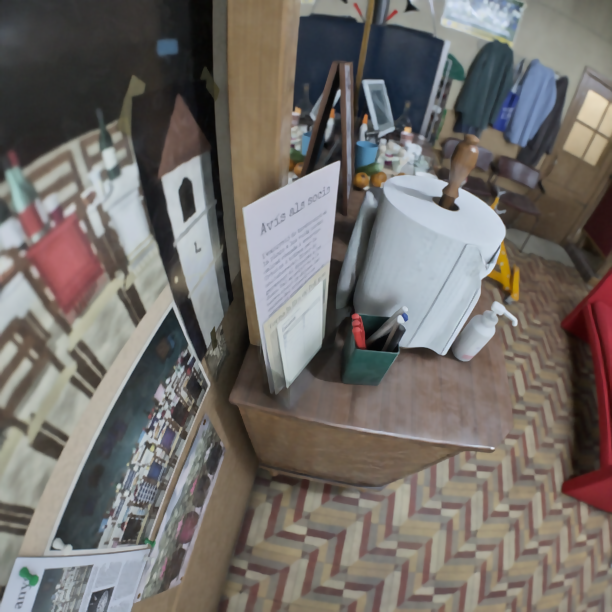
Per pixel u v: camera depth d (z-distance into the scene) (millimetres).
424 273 371
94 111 117
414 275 382
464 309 420
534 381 1579
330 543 984
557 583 786
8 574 79
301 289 354
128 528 228
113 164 149
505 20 1425
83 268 149
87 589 149
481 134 2224
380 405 445
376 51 1388
